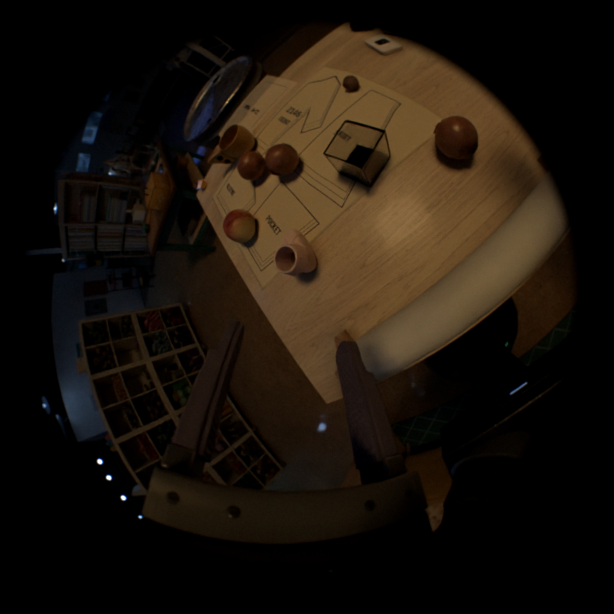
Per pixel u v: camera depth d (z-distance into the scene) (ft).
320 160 1.071
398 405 3.667
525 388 0.436
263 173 1.337
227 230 1.291
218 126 2.069
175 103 9.883
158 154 4.279
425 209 0.802
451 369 2.373
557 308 1.490
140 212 4.577
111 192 6.560
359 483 2.739
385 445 0.231
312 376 1.326
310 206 1.163
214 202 1.727
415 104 0.652
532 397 0.363
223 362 0.312
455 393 2.917
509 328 1.780
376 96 0.760
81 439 4.608
